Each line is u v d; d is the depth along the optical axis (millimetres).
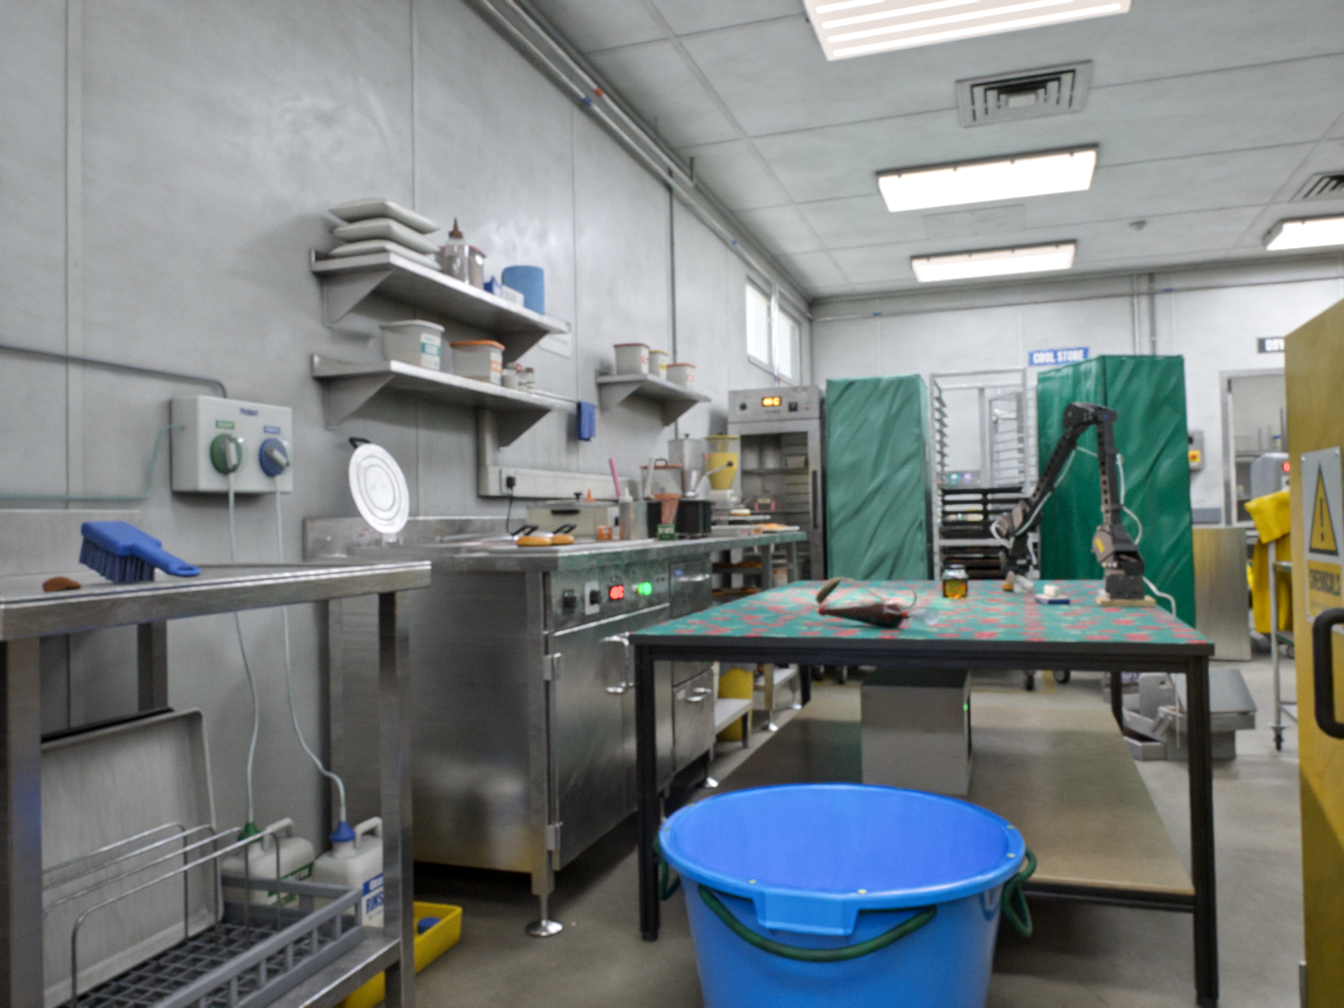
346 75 2825
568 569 2413
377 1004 2035
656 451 5203
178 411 2184
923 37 4057
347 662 2567
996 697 5290
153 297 2162
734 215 6687
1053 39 4279
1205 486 8238
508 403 3334
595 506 3322
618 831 3147
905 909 1515
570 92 4296
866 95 4817
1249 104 5006
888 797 2080
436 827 2475
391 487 2789
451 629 2471
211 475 2194
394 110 3044
